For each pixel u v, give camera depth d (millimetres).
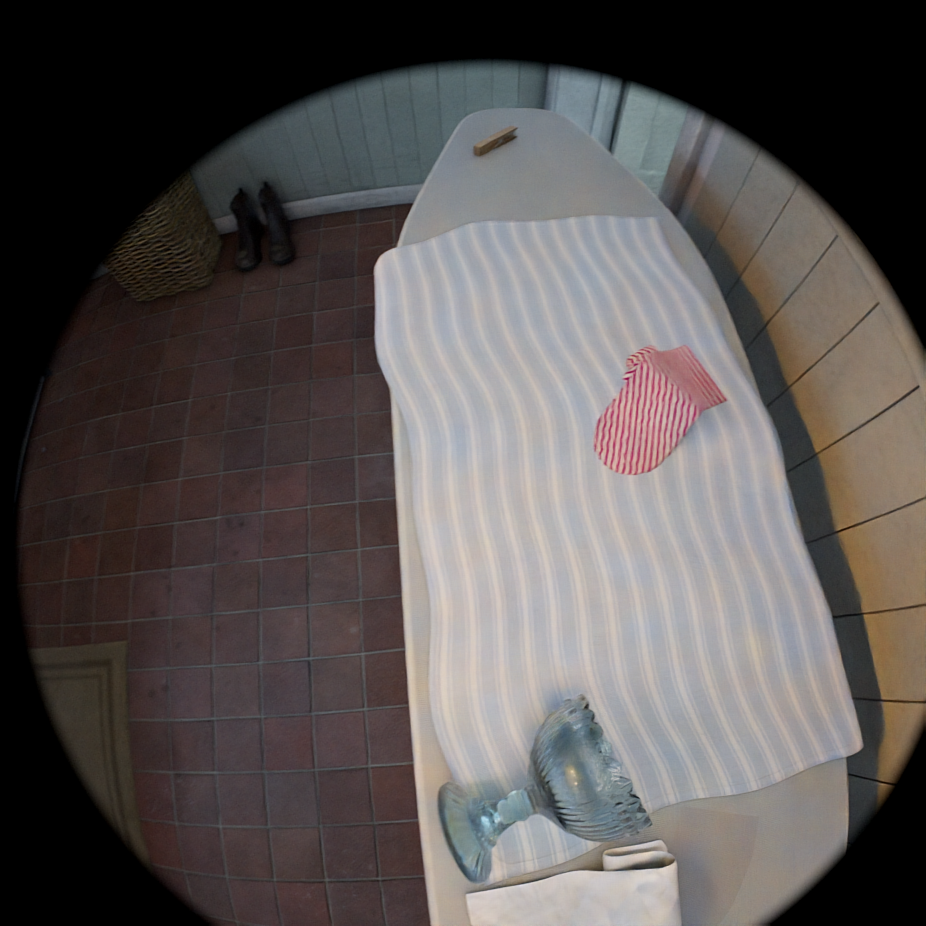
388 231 1591
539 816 305
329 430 1359
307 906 1006
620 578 352
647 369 370
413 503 366
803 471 479
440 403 391
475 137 501
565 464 377
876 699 389
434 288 427
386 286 429
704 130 504
